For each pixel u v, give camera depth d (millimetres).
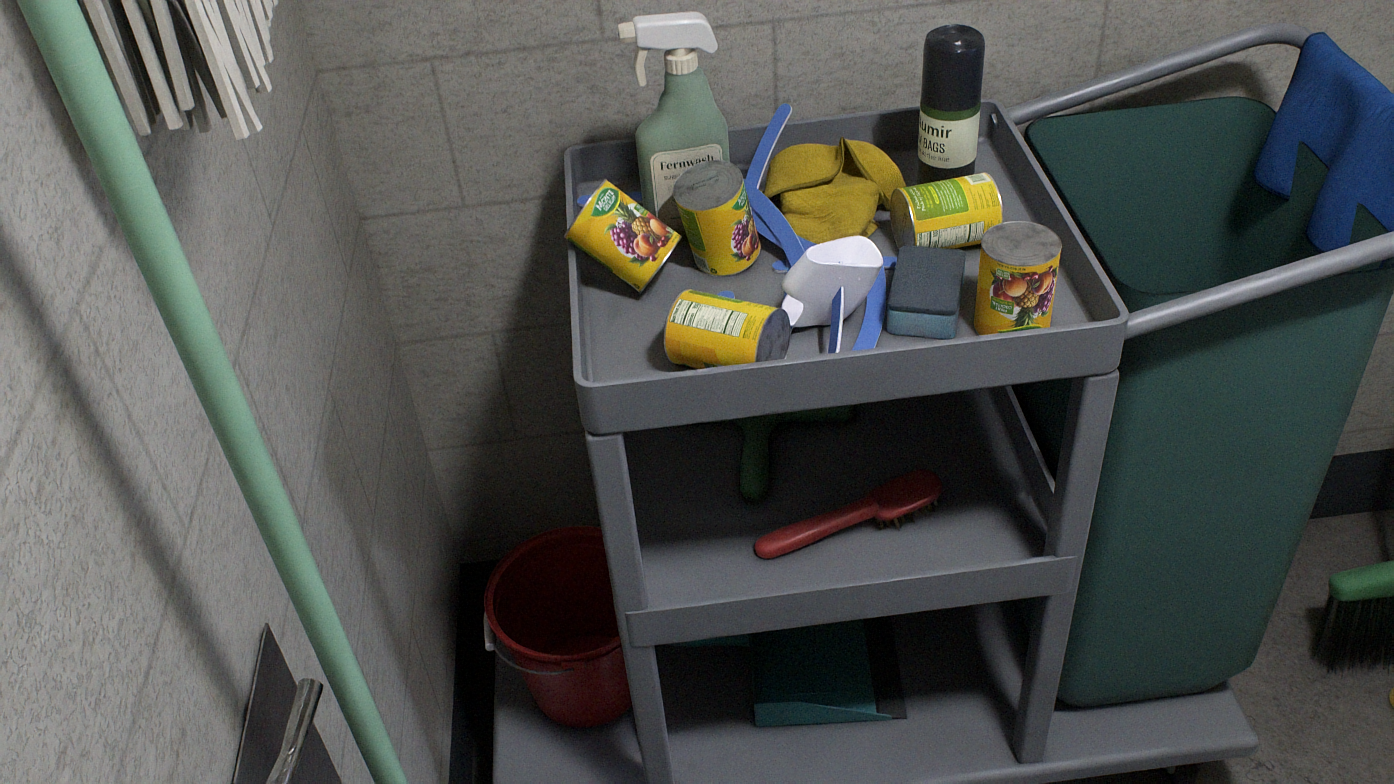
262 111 1223
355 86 1482
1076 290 1313
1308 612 2031
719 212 1308
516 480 1924
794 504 1569
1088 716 1727
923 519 1535
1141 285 1688
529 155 1565
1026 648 1819
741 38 1494
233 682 962
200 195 1019
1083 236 1328
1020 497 1552
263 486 767
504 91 1506
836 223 1394
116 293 834
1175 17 1535
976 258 1374
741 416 1215
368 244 1624
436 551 1841
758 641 1857
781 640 1856
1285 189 1466
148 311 884
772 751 1719
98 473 776
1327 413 1362
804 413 1663
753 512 1564
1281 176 1462
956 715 1742
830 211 1403
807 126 1526
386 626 1477
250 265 1127
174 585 872
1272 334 1278
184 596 887
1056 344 1197
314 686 827
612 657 1655
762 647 1849
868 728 1736
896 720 1743
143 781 787
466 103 1511
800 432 1668
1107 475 1399
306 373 1266
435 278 1669
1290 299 1250
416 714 1579
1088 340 1198
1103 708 1735
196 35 749
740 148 1536
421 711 1610
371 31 1441
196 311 683
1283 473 1418
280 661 1060
